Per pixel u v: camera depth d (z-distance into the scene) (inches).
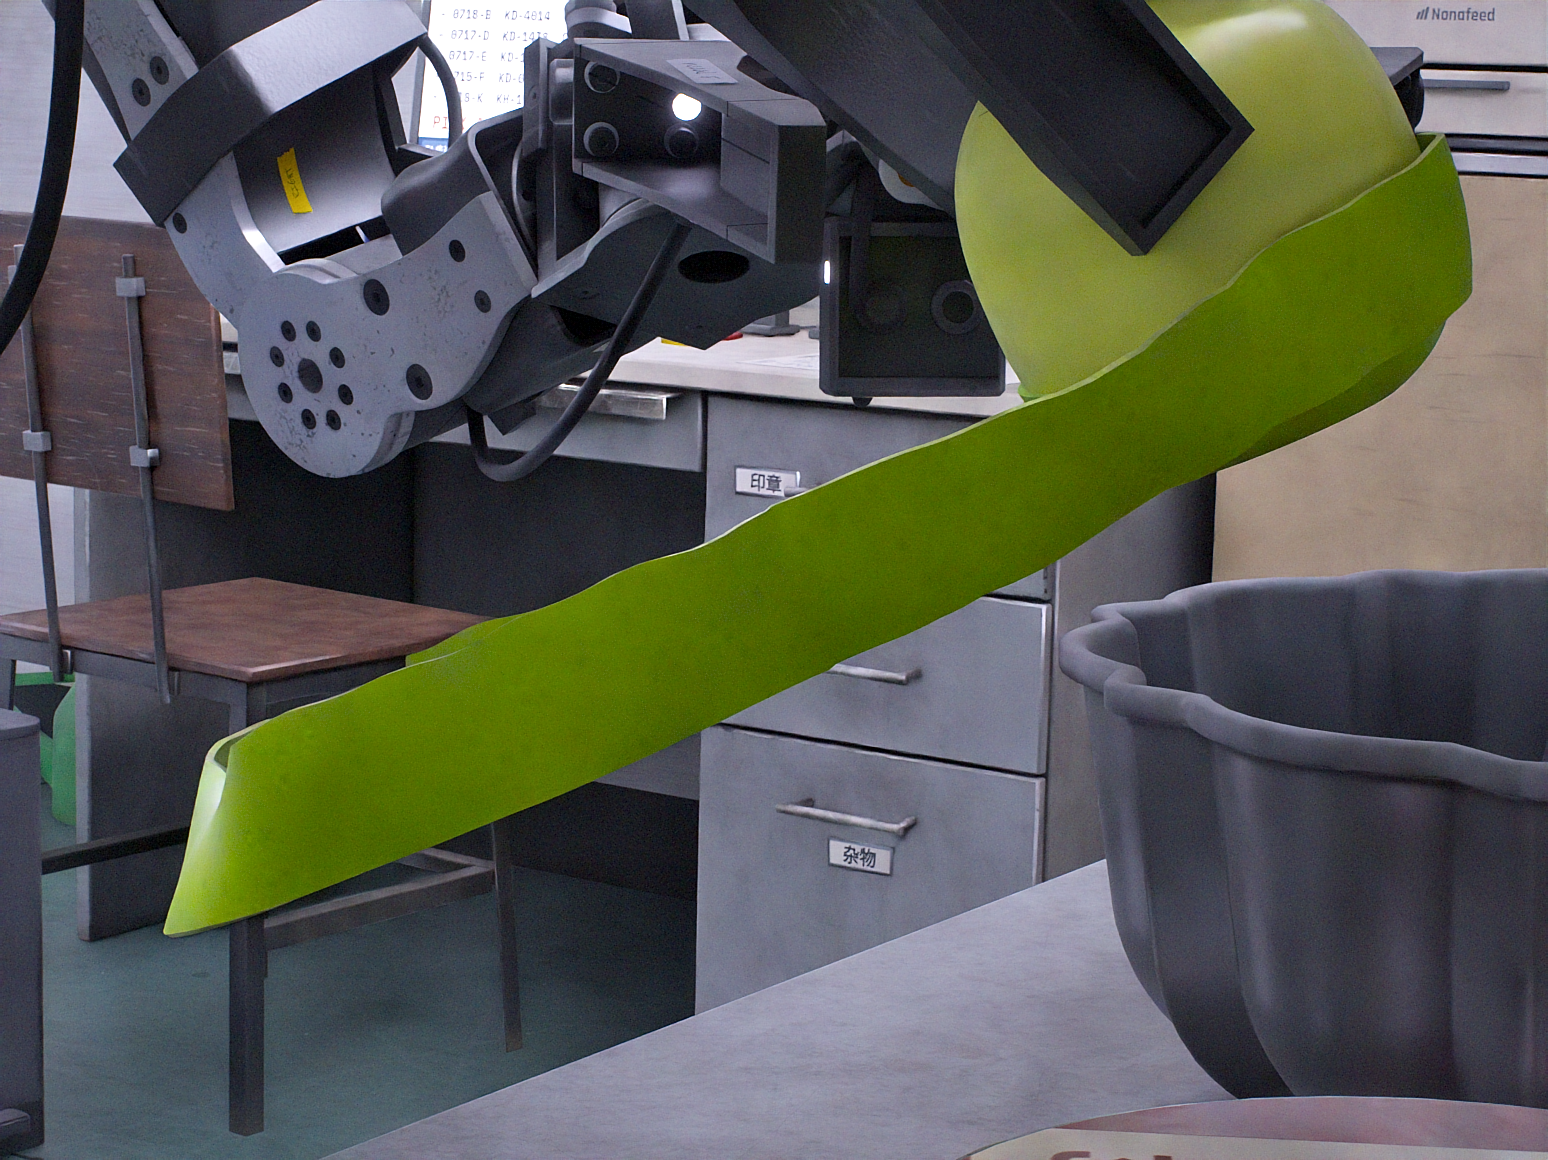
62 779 180.00
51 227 21.43
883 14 23.58
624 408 133.60
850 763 131.14
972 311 31.39
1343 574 126.55
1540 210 120.50
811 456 130.45
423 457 172.47
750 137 25.20
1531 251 120.87
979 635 127.11
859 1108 29.03
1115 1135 16.16
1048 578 125.33
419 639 135.96
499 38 159.23
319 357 36.29
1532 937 24.42
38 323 132.32
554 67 26.93
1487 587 33.25
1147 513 130.93
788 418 130.85
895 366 31.41
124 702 157.68
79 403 131.78
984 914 35.50
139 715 158.59
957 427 126.56
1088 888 36.68
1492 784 24.17
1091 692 28.54
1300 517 127.27
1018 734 126.66
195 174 36.82
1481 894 24.76
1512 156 120.89
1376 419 125.04
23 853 126.70
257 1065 131.24
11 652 137.85
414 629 137.95
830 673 129.07
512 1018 142.53
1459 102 122.69
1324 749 24.93
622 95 26.61
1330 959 25.58
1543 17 120.53
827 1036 31.08
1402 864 25.07
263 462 163.63
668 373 132.86
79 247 129.84
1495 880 24.59
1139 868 28.29
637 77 26.57
